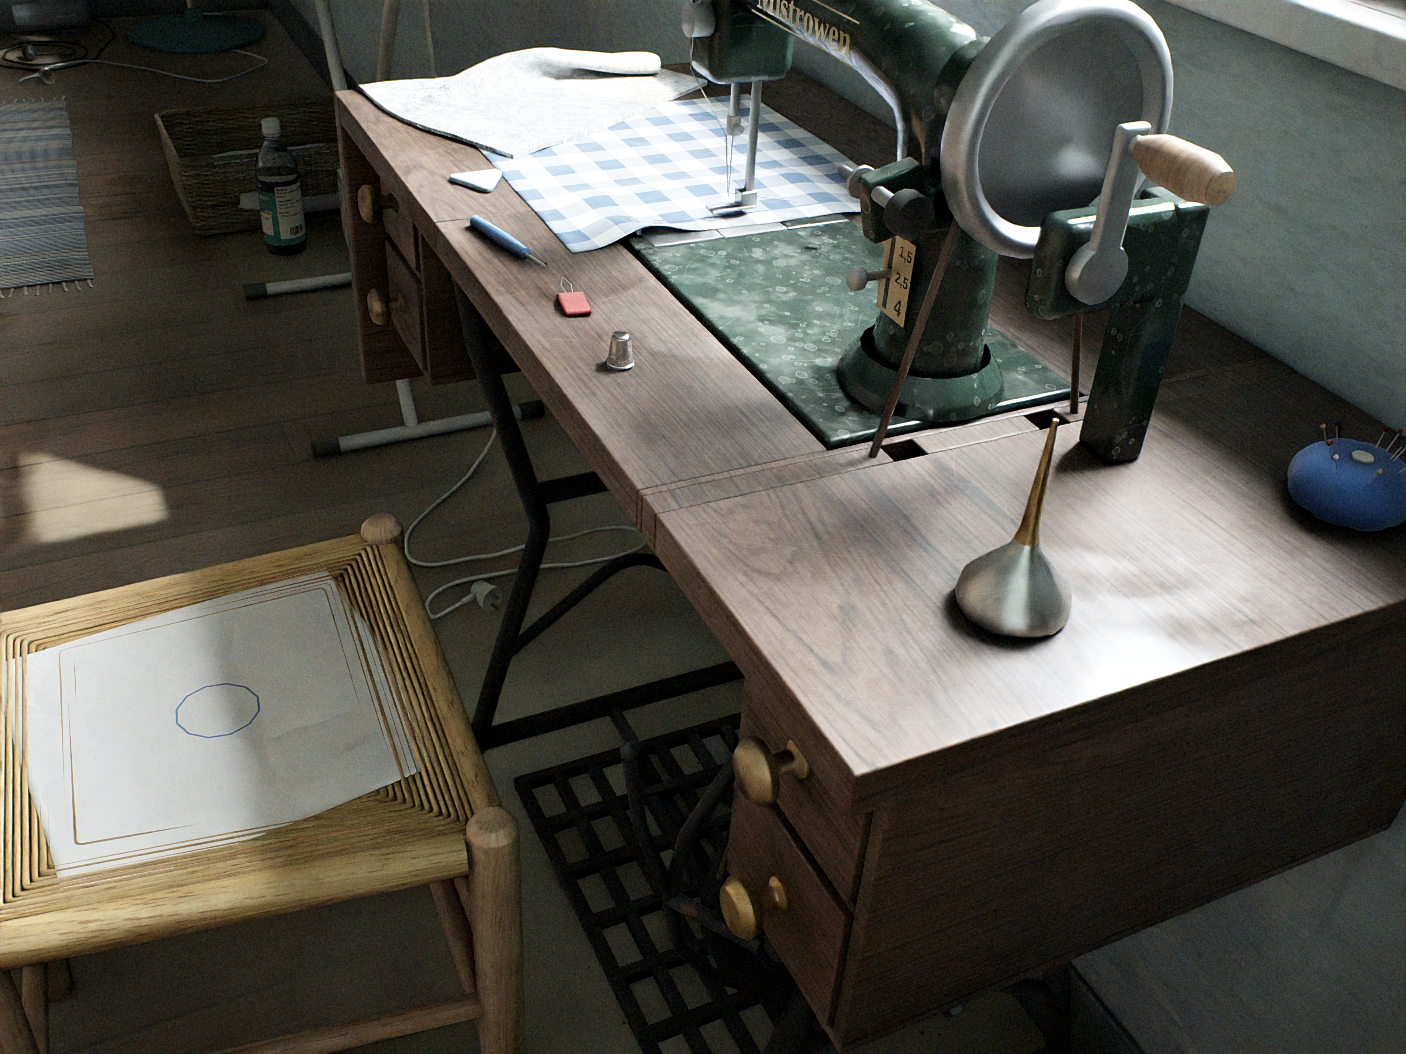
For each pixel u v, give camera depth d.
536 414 2.239
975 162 0.645
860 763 0.558
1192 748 0.688
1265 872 0.813
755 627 0.628
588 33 1.886
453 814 0.926
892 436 0.782
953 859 0.645
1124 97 0.671
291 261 2.702
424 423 2.170
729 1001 1.222
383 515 1.190
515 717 1.659
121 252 2.691
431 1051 1.278
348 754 0.970
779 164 1.136
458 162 1.100
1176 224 0.681
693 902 0.936
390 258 1.282
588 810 1.402
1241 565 0.691
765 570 0.665
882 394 0.791
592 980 1.353
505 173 1.083
